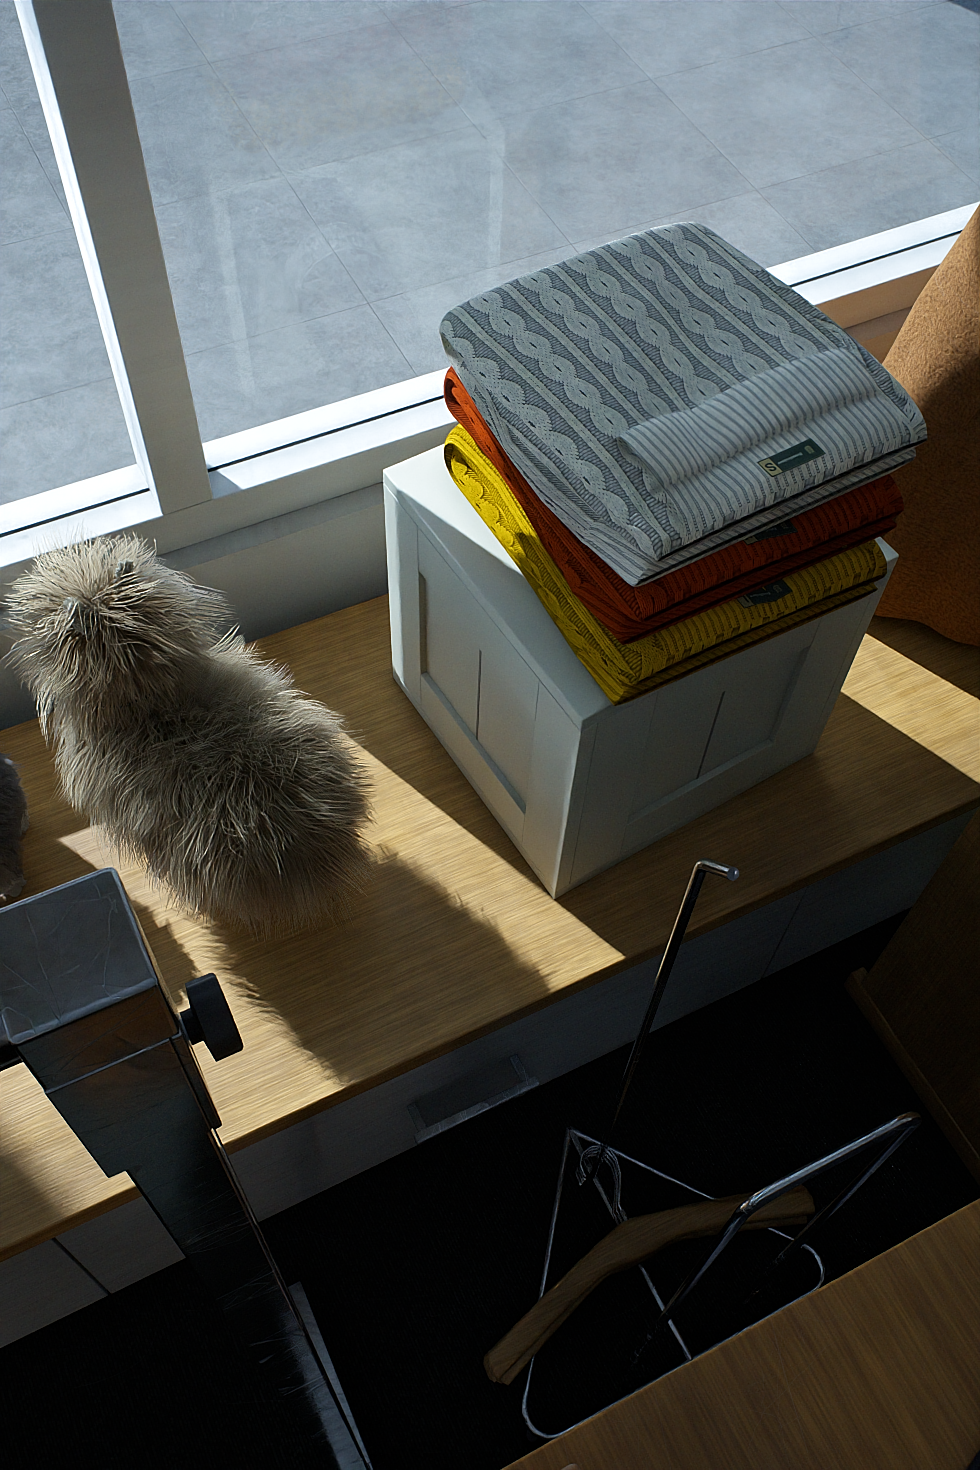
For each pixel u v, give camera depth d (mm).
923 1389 735
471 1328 1596
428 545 1264
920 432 1063
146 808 1223
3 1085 1283
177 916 1386
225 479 1510
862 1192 1701
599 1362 1581
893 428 1049
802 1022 1824
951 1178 1715
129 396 1351
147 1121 342
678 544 994
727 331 1113
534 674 1177
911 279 1765
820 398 1048
